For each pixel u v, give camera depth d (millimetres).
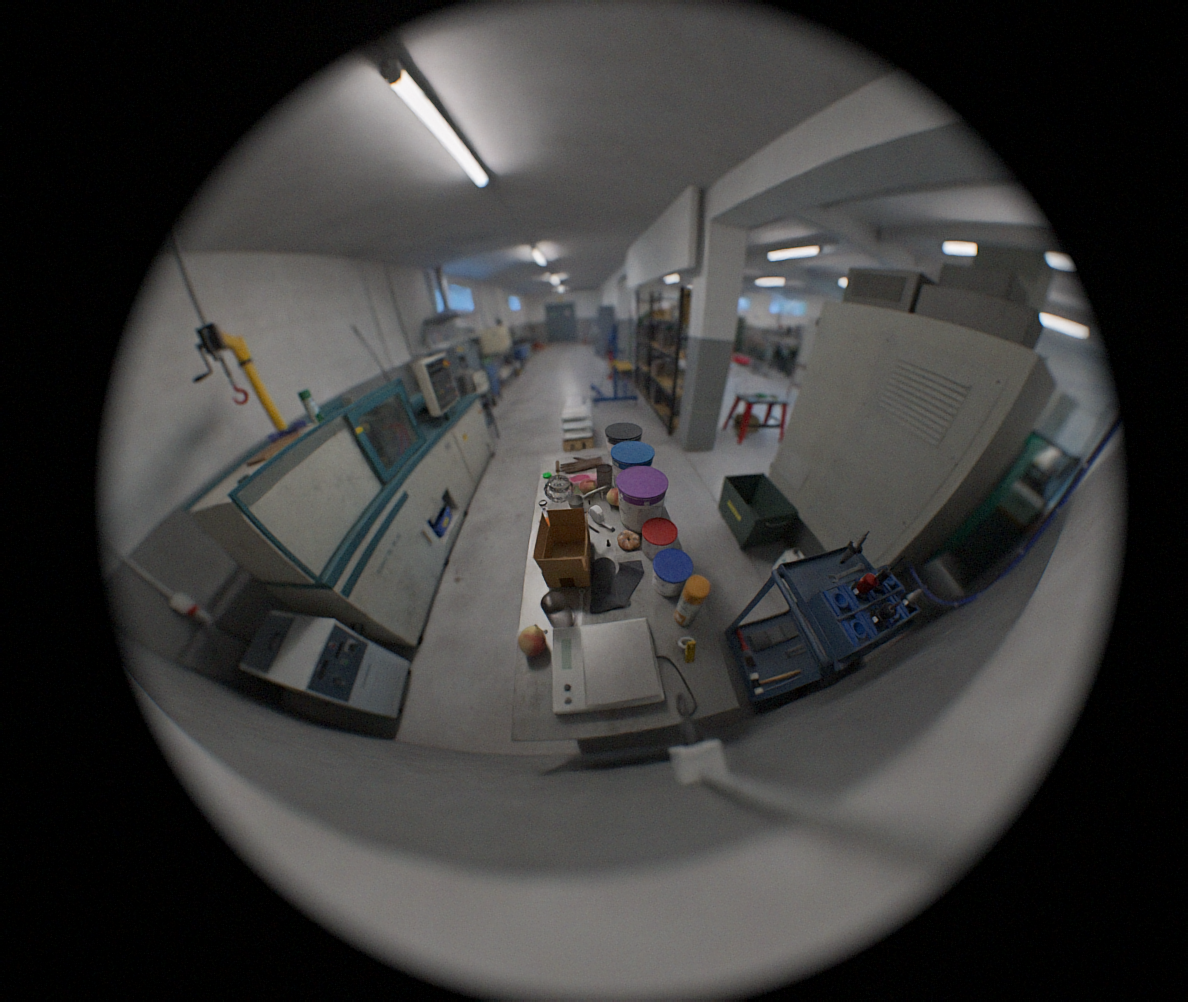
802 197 832
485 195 1285
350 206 775
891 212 991
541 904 51
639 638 628
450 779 323
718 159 920
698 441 3020
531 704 536
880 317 788
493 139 682
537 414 4261
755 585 1653
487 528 2179
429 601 1515
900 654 609
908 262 1499
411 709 1026
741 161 892
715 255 1695
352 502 1040
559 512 862
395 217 1161
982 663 122
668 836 121
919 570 1504
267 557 598
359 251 1443
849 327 984
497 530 2159
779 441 3298
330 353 1570
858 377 1021
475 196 1261
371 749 455
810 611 680
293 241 755
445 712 1050
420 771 342
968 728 63
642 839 123
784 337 7181
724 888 51
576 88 427
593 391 5157
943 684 156
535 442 3425
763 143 672
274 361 1023
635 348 4740
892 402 852
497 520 2257
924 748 82
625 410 4226
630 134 763
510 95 414
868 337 891
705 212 1502
